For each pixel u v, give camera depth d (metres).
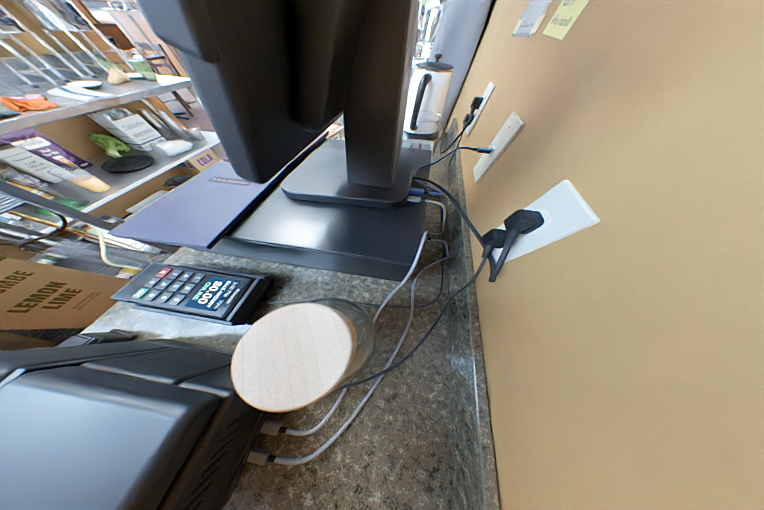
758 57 0.078
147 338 0.240
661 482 0.075
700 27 0.098
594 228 0.124
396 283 0.307
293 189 0.254
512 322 0.173
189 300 0.229
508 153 0.259
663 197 0.095
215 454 0.122
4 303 0.384
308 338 0.072
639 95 0.118
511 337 0.169
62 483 0.084
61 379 0.110
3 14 0.707
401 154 0.380
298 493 0.168
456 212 0.369
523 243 0.178
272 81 0.102
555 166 0.171
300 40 0.097
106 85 0.974
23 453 0.089
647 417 0.082
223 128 0.103
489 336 0.199
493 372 0.180
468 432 0.172
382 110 0.173
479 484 0.144
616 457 0.088
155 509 0.097
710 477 0.065
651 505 0.076
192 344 0.228
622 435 0.088
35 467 0.086
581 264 0.126
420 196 0.292
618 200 0.115
